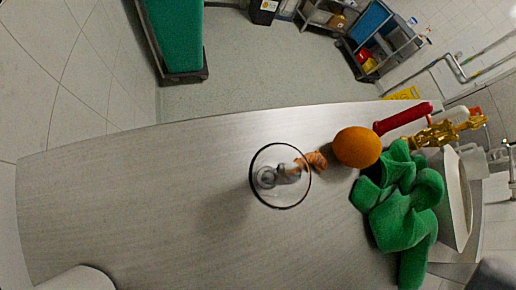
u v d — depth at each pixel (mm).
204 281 112
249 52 1431
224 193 145
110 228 99
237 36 1459
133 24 548
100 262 85
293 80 1499
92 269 75
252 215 147
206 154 151
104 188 107
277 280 132
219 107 1137
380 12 1339
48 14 102
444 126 198
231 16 1553
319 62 1779
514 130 431
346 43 1917
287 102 1374
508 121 474
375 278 167
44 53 123
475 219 322
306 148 193
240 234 137
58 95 175
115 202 108
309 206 170
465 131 856
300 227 158
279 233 149
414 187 201
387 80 1934
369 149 154
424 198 178
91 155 110
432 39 1180
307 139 198
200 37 779
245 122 176
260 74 1379
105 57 347
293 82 1489
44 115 142
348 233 175
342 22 1858
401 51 1605
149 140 135
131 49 548
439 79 1263
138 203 115
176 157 140
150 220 115
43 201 75
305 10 1728
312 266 148
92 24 254
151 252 106
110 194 108
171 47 760
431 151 360
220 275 118
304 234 157
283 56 1579
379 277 169
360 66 1829
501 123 536
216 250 125
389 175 197
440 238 236
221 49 1330
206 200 137
